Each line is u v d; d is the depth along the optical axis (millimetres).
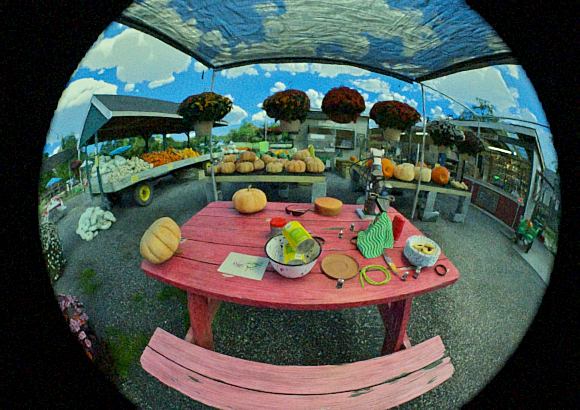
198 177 5197
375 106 1861
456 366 302
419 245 581
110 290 701
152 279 1102
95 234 1310
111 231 1625
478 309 644
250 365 426
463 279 1079
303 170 2347
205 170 5720
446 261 549
